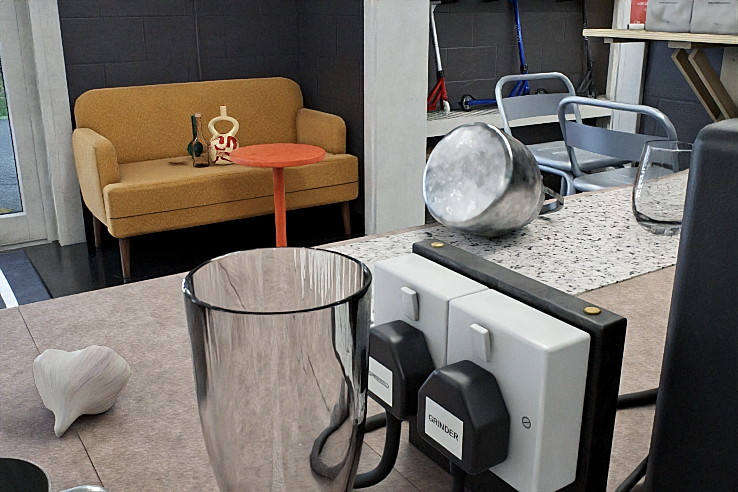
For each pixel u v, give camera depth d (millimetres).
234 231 4006
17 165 3682
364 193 3941
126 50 3747
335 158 3750
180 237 3904
